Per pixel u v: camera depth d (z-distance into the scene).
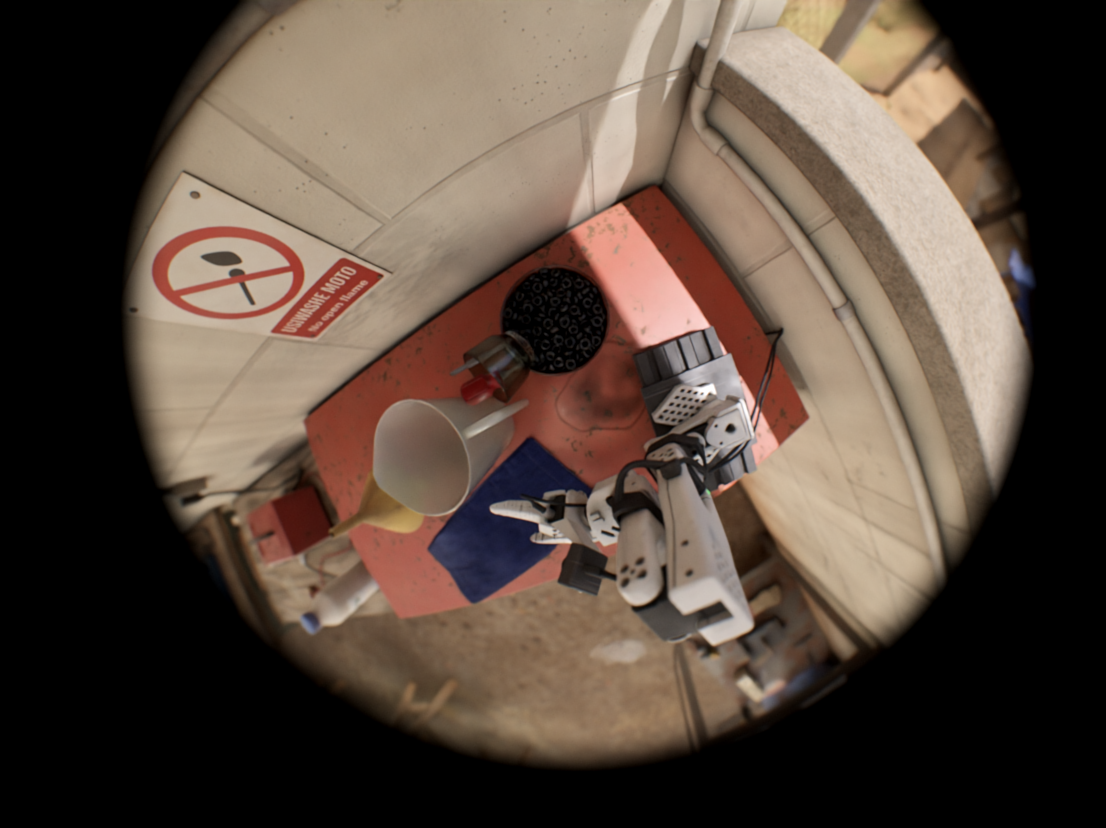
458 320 0.421
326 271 0.211
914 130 1.429
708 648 0.733
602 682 0.881
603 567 0.171
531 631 1.008
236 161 0.088
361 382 0.416
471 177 0.240
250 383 0.238
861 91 0.173
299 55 0.075
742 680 0.624
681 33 0.186
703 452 0.230
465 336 0.415
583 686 0.880
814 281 0.264
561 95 0.207
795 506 0.587
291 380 0.304
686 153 0.358
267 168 0.107
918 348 0.148
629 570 0.104
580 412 0.378
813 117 0.167
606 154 0.321
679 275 0.404
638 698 0.823
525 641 0.991
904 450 0.181
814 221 0.224
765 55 0.188
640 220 0.427
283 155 0.110
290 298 0.200
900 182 0.148
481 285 0.451
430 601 0.321
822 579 0.558
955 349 0.116
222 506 0.526
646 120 0.293
